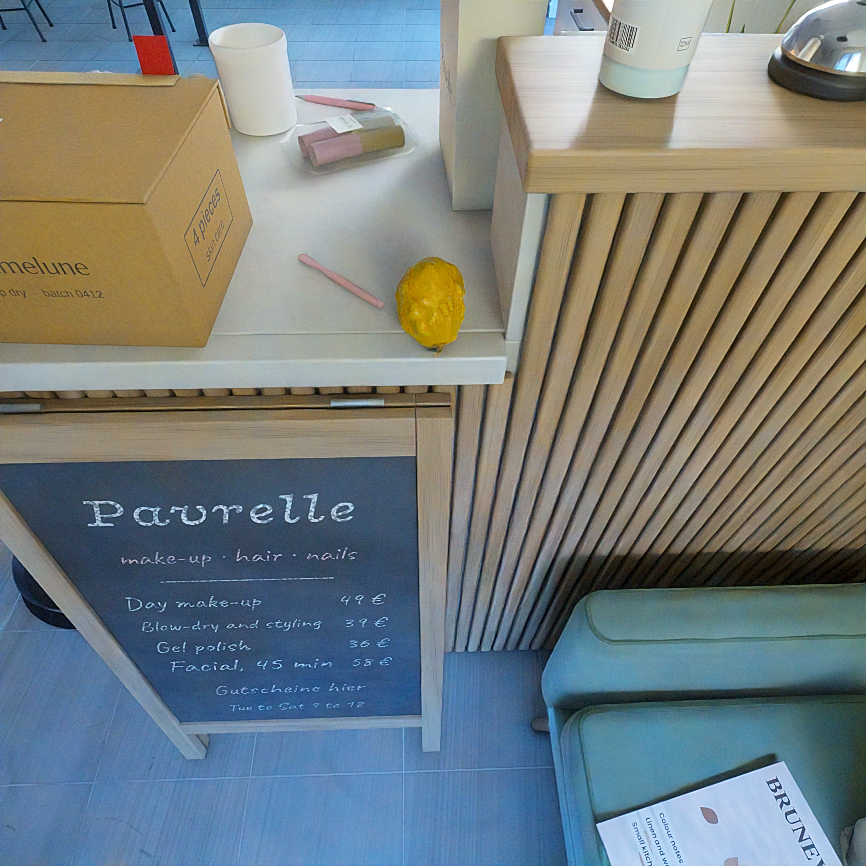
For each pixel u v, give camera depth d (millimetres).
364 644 829
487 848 1036
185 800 1076
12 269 449
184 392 545
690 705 809
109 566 678
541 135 368
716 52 459
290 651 836
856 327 505
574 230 419
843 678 821
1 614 1289
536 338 503
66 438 529
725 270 451
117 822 1054
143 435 529
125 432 526
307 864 1019
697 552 868
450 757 1125
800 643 725
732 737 771
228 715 987
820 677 814
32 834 1041
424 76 3156
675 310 483
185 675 878
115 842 1036
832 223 420
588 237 424
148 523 626
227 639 806
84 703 1178
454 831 1051
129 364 503
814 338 514
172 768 1108
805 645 727
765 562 905
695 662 751
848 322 500
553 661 880
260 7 3825
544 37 475
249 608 752
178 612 753
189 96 503
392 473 584
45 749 1126
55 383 519
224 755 1123
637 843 694
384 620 784
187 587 714
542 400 577
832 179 376
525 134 371
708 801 717
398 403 543
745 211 412
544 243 432
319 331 530
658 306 492
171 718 973
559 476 685
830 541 851
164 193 431
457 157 606
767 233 429
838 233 432
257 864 1018
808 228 426
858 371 558
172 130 463
